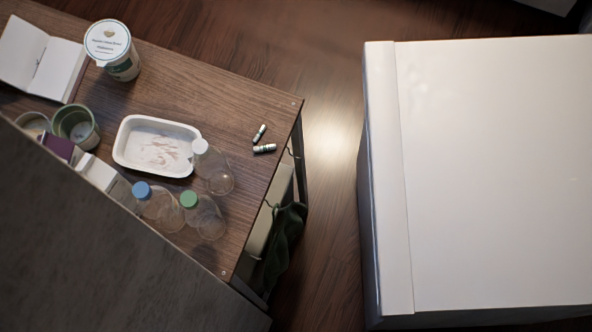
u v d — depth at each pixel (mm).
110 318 529
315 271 2041
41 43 1233
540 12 2250
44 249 375
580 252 1163
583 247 1166
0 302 348
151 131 1212
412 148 1211
